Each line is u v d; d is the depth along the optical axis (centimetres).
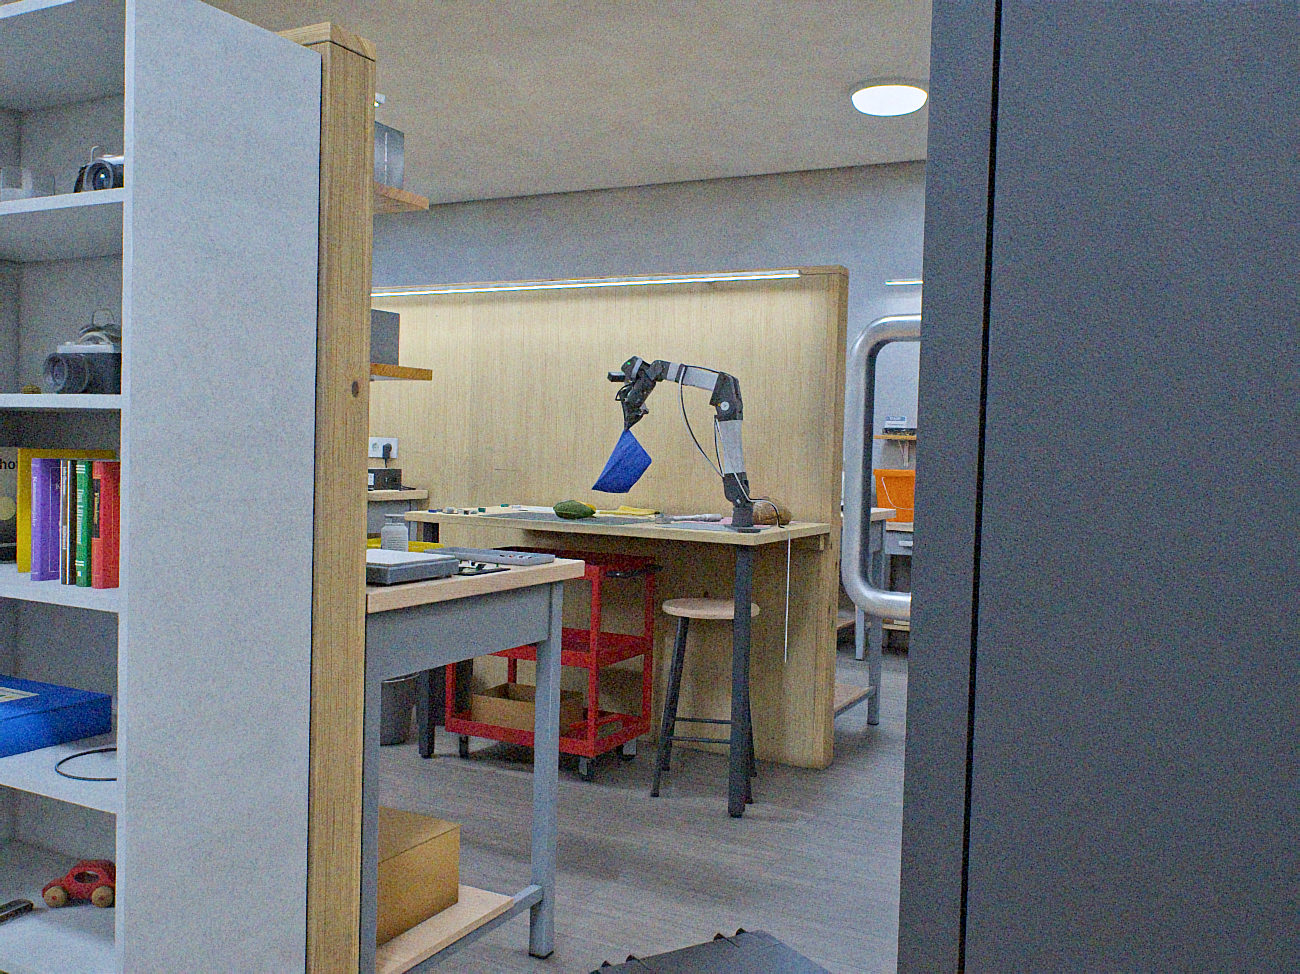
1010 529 35.8
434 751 408.6
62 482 162.9
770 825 338.9
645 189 723.9
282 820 174.7
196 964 161.3
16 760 168.9
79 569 161.5
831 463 394.6
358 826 188.5
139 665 150.9
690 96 537.2
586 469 440.9
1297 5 32.0
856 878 298.9
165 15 150.3
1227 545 33.0
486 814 341.6
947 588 37.0
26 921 176.3
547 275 759.2
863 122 571.8
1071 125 34.8
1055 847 35.4
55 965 162.1
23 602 208.7
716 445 349.5
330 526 179.8
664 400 424.6
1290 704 32.4
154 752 153.6
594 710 370.3
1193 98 33.2
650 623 402.6
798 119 569.8
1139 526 34.1
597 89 530.5
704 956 208.0
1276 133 32.3
